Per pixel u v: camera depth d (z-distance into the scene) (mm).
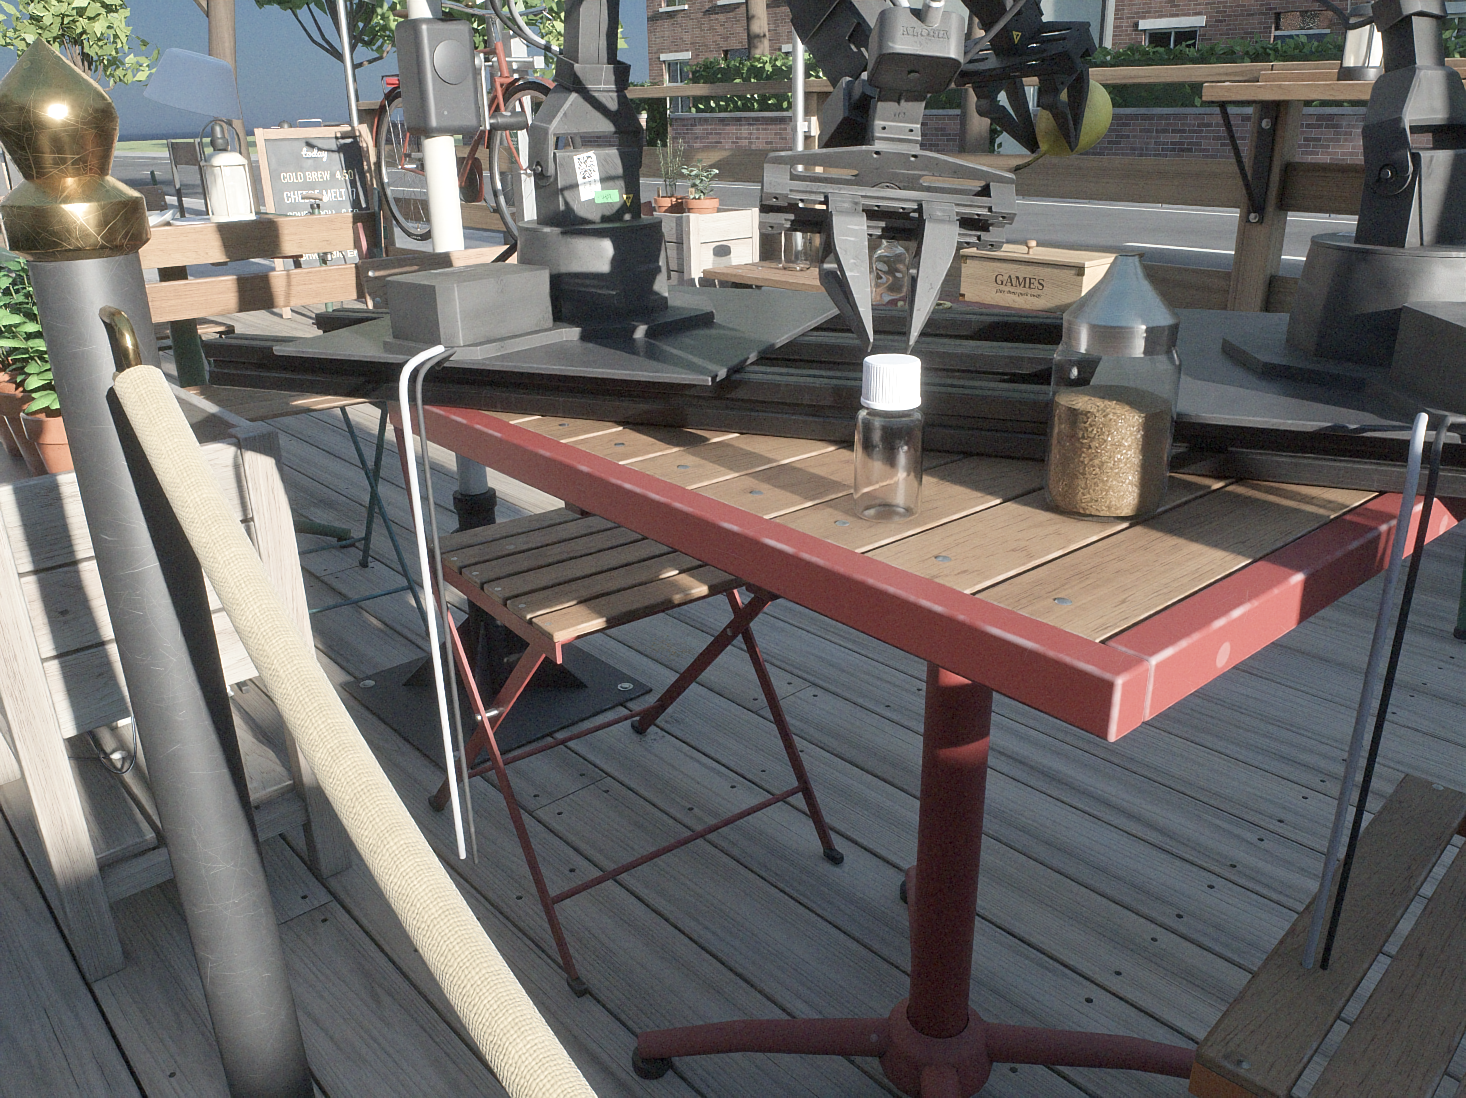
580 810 1653
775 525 622
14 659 1180
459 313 825
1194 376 738
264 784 1480
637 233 921
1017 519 627
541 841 1585
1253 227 2846
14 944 1393
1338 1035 1219
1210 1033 634
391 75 5062
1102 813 1621
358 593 2421
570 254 908
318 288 1990
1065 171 3232
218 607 1319
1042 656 477
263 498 1318
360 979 1333
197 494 467
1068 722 475
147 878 1351
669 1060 1196
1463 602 2101
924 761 1027
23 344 1209
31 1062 1214
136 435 535
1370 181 706
